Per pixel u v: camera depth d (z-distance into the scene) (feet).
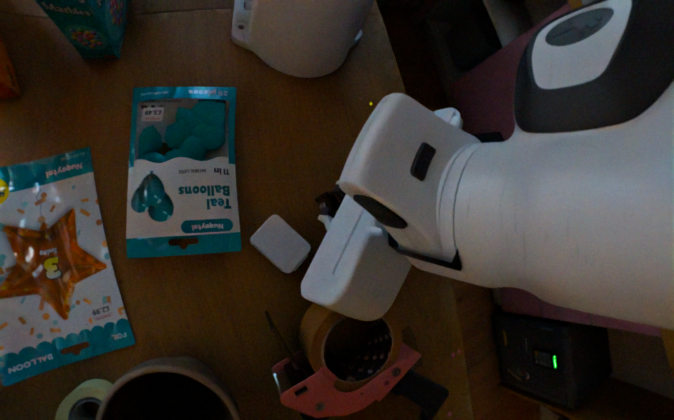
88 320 0.829
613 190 0.292
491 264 0.464
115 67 0.960
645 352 3.684
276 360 1.045
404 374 0.992
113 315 0.864
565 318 3.715
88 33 0.797
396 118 0.510
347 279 0.682
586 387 3.790
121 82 0.965
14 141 0.809
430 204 0.515
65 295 0.810
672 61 0.303
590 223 0.309
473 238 0.468
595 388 3.880
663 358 3.508
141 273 0.924
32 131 0.832
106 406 0.578
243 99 1.129
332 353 1.092
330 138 1.237
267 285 1.073
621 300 0.298
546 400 4.192
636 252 0.267
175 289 0.959
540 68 0.421
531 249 0.381
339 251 0.808
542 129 0.413
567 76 0.374
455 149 0.543
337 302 0.691
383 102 0.536
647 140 0.287
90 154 0.897
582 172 0.329
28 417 0.735
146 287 0.924
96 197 0.892
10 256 0.762
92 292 0.846
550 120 0.397
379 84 1.363
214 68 1.101
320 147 1.216
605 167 0.308
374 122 0.513
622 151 0.302
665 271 0.249
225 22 1.139
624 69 0.313
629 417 3.372
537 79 0.418
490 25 4.916
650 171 0.267
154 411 0.791
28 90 0.839
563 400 3.809
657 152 0.272
